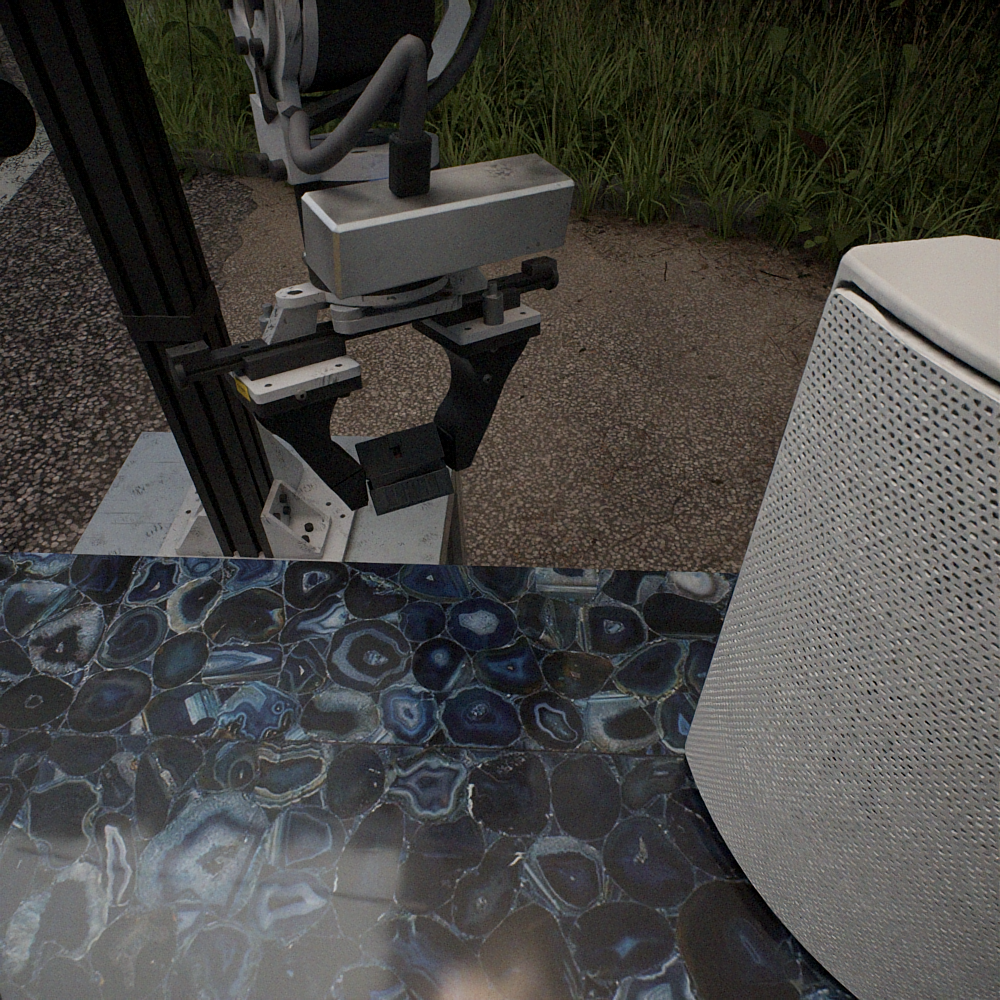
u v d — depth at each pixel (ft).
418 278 0.830
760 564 0.867
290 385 0.960
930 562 0.617
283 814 1.231
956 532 0.584
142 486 3.305
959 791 0.692
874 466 0.641
